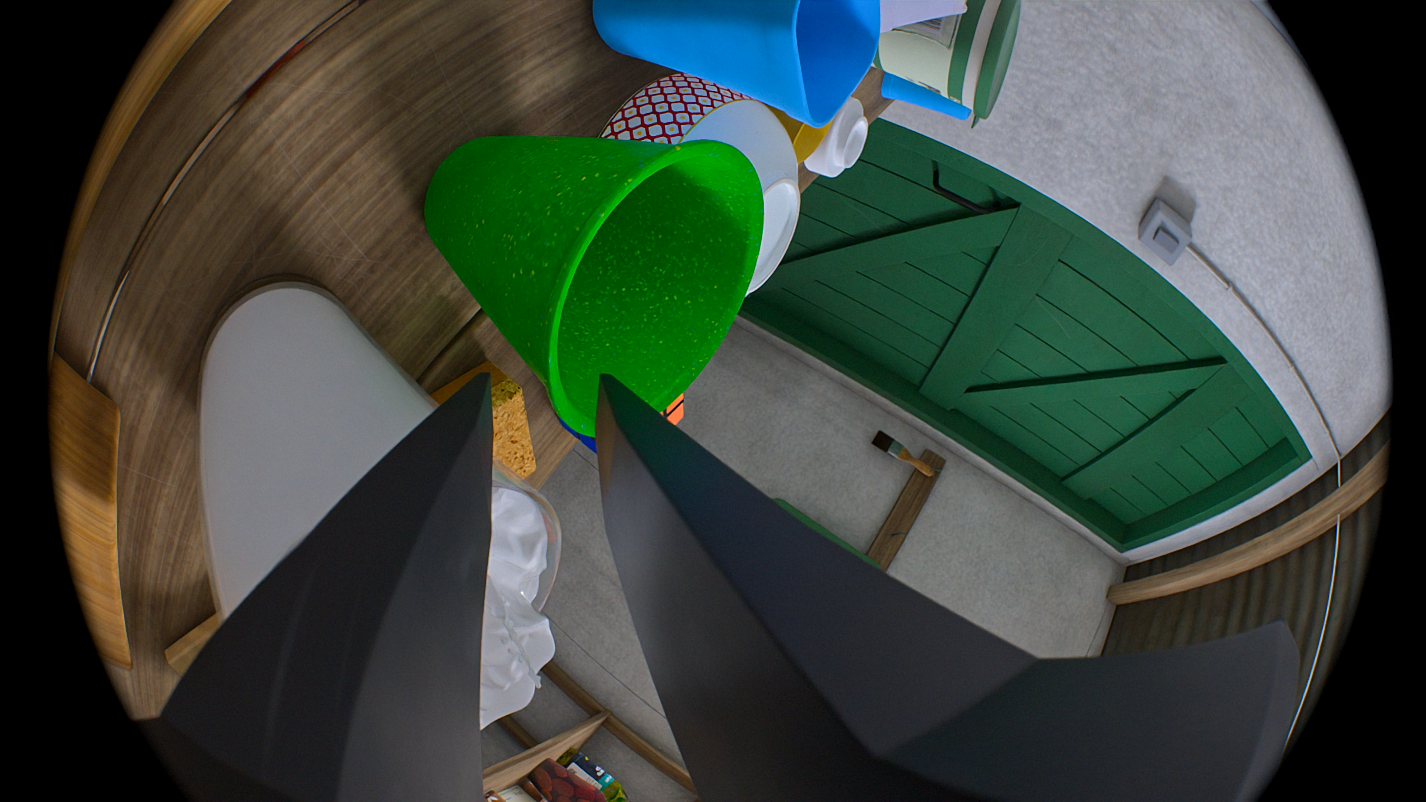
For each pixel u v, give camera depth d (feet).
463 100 0.413
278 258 0.314
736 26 0.355
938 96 1.298
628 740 3.512
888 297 3.929
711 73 0.454
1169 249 1.446
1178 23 0.609
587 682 3.940
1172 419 2.355
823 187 3.401
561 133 0.563
